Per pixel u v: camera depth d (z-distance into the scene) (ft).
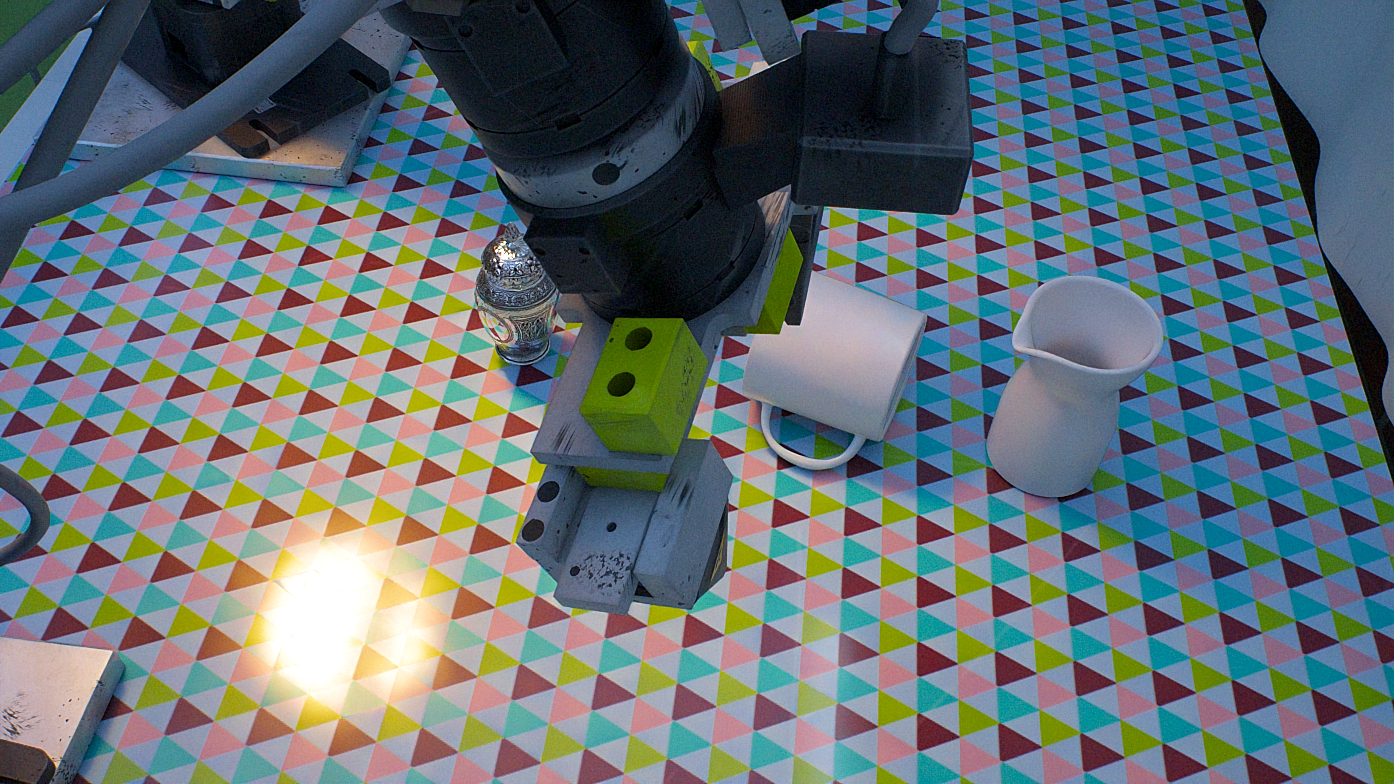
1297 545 2.335
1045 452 2.288
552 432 1.105
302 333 2.595
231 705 2.052
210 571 2.216
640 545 1.085
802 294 1.466
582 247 1.008
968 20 3.443
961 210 2.922
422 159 2.974
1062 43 3.386
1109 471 2.434
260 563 2.230
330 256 2.747
